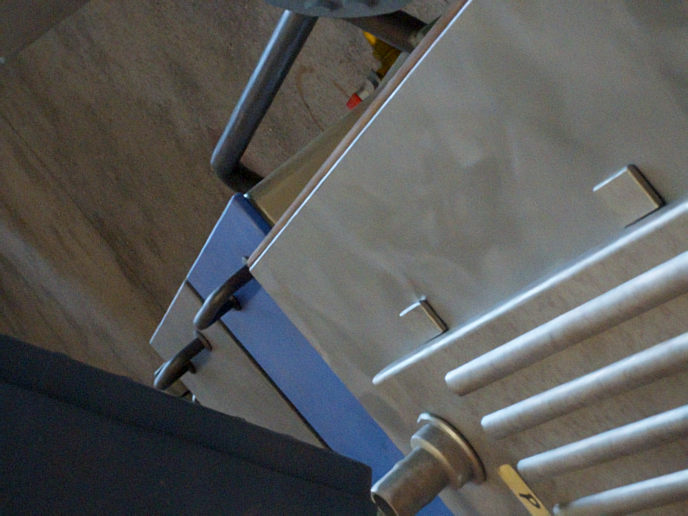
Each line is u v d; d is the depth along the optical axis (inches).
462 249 23.88
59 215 180.30
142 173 151.92
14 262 208.09
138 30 131.91
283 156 125.92
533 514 26.49
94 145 157.19
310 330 30.48
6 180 187.67
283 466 6.05
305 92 116.32
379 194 24.80
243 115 55.08
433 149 22.67
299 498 6.10
